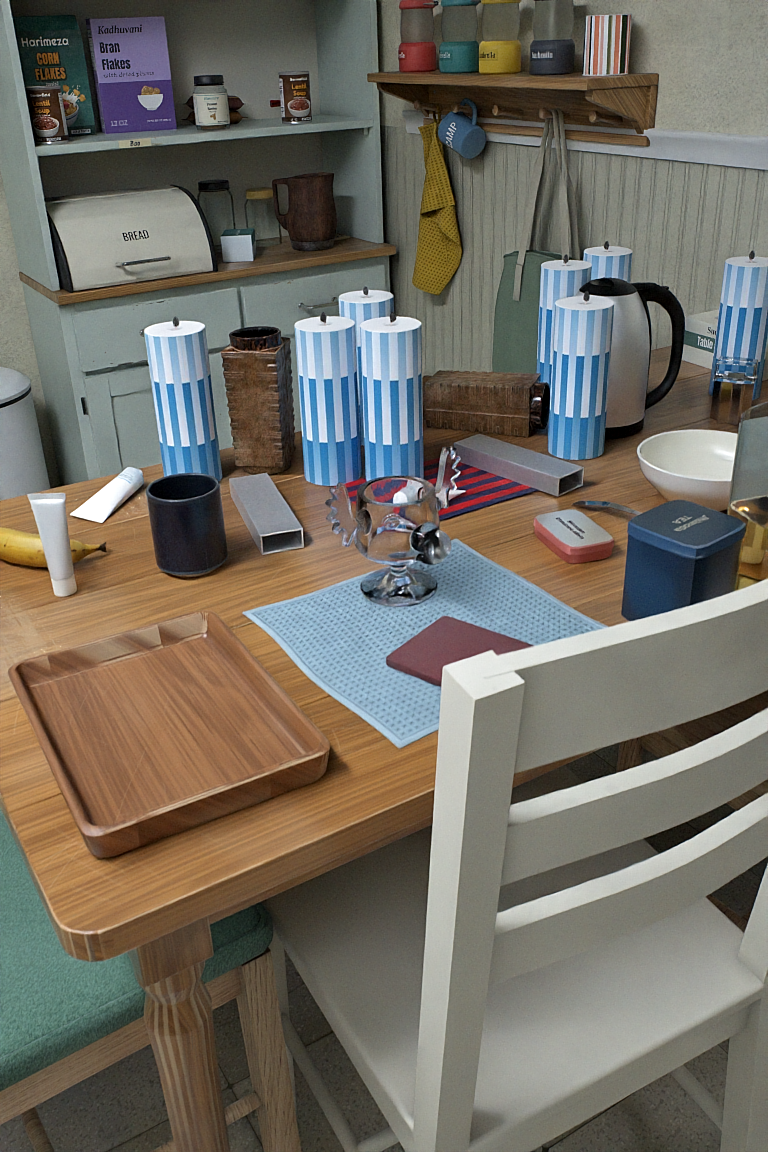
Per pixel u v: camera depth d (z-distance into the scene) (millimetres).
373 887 1127
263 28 2627
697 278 1907
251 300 2552
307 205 2598
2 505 1342
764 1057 1048
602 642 622
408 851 1175
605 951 1039
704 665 660
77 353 2400
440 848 672
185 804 762
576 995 993
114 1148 1355
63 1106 1411
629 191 1991
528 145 2197
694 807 747
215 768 833
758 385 1599
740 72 1713
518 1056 937
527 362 2268
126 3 2442
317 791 816
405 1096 906
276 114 2730
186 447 1337
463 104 2257
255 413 1355
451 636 996
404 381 1276
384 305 1405
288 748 853
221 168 2710
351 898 1114
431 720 892
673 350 1501
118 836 744
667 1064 992
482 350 2537
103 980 994
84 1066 1008
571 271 1530
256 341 1312
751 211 1768
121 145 2298
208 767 834
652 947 1042
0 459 2394
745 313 1539
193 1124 917
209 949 832
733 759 747
